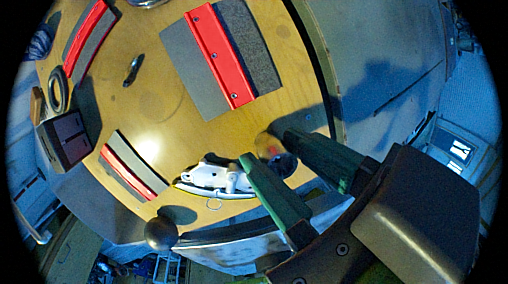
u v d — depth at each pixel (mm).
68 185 206
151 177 131
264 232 273
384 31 80
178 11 63
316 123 140
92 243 513
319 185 1629
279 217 54
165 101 101
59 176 160
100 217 315
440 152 1991
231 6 68
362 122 144
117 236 349
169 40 73
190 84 96
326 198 305
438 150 2086
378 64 105
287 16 80
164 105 102
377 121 149
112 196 435
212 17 69
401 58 100
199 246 265
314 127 142
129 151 110
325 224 319
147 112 101
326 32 86
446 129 1536
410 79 120
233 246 281
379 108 137
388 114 147
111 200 419
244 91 105
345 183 71
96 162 107
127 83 77
